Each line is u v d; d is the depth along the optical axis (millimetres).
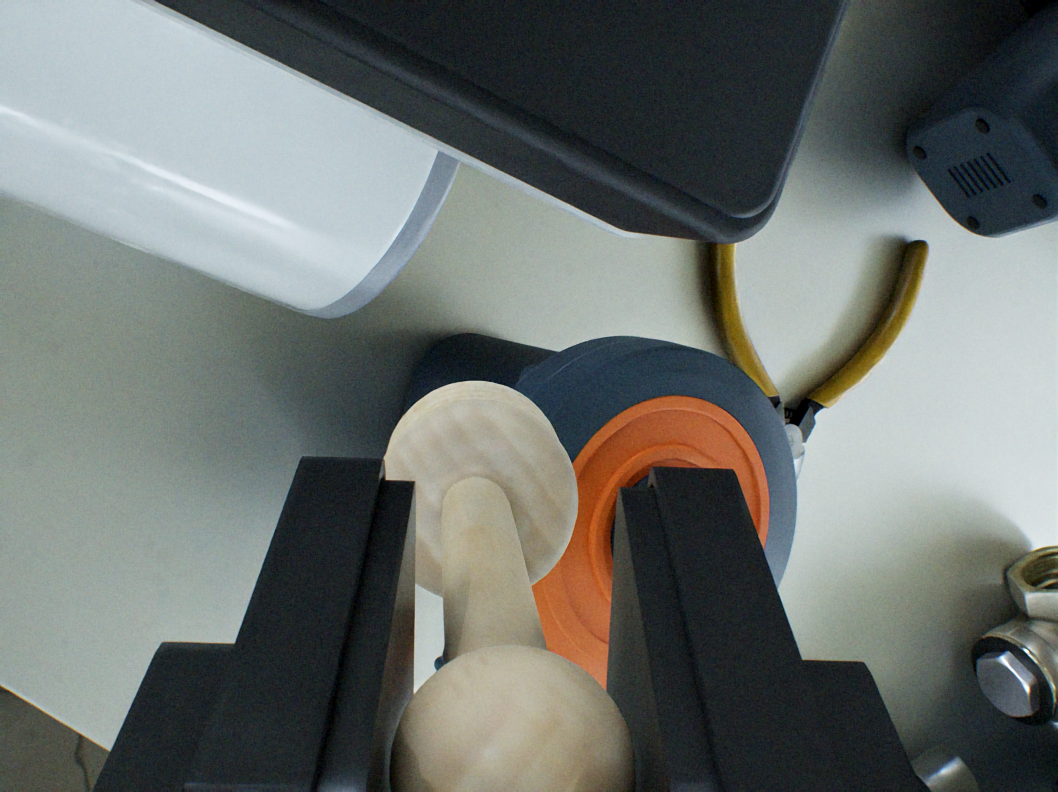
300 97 386
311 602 79
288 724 68
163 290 486
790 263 616
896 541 670
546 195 313
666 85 283
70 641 487
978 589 702
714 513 91
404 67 257
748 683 73
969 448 685
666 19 281
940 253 658
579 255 564
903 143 637
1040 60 573
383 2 252
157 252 416
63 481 479
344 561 84
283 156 388
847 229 629
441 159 408
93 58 360
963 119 586
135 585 496
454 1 258
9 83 356
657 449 446
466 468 157
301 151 390
